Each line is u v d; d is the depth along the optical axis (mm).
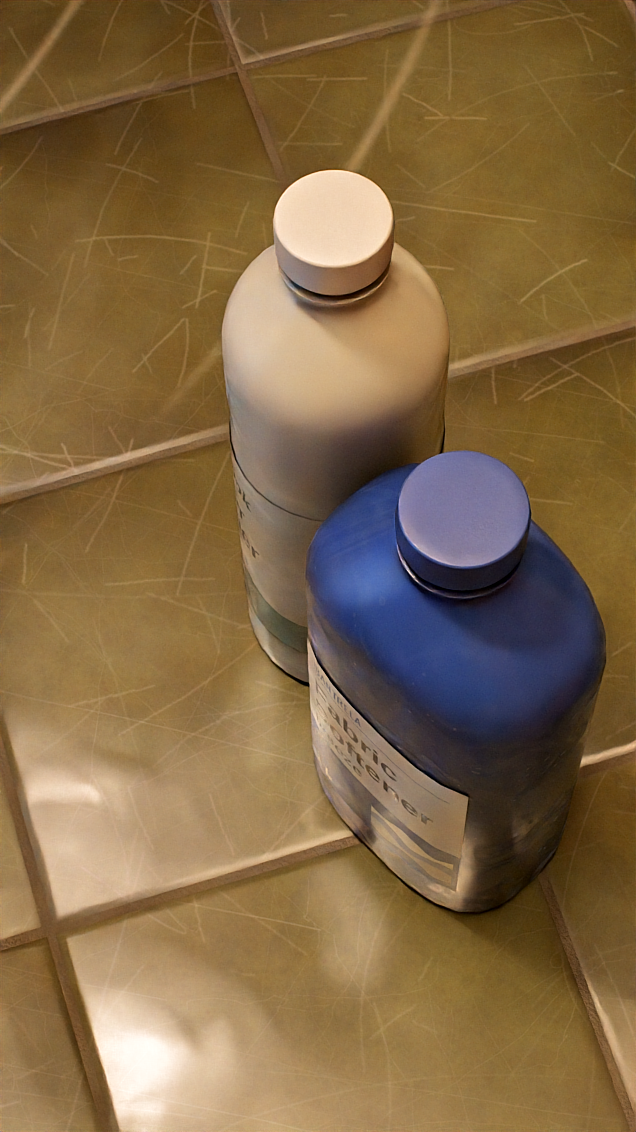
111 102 1123
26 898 946
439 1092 906
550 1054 912
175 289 1072
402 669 758
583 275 1071
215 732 976
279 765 969
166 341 1060
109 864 951
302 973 929
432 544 716
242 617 998
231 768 968
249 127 1113
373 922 937
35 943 937
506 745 763
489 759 775
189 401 1046
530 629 749
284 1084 909
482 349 1054
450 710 755
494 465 727
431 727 772
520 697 751
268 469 819
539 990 923
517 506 721
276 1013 922
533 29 1136
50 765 970
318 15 1142
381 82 1123
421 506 721
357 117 1114
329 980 927
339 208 729
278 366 764
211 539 1015
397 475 784
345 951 932
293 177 1099
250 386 776
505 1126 899
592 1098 903
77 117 1118
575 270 1072
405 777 831
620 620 993
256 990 926
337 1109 904
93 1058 916
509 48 1131
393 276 763
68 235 1087
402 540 724
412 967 929
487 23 1138
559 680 757
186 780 966
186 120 1115
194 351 1057
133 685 986
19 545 1016
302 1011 922
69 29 1143
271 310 762
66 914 942
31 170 1104
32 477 1031
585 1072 908
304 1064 912
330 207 729
